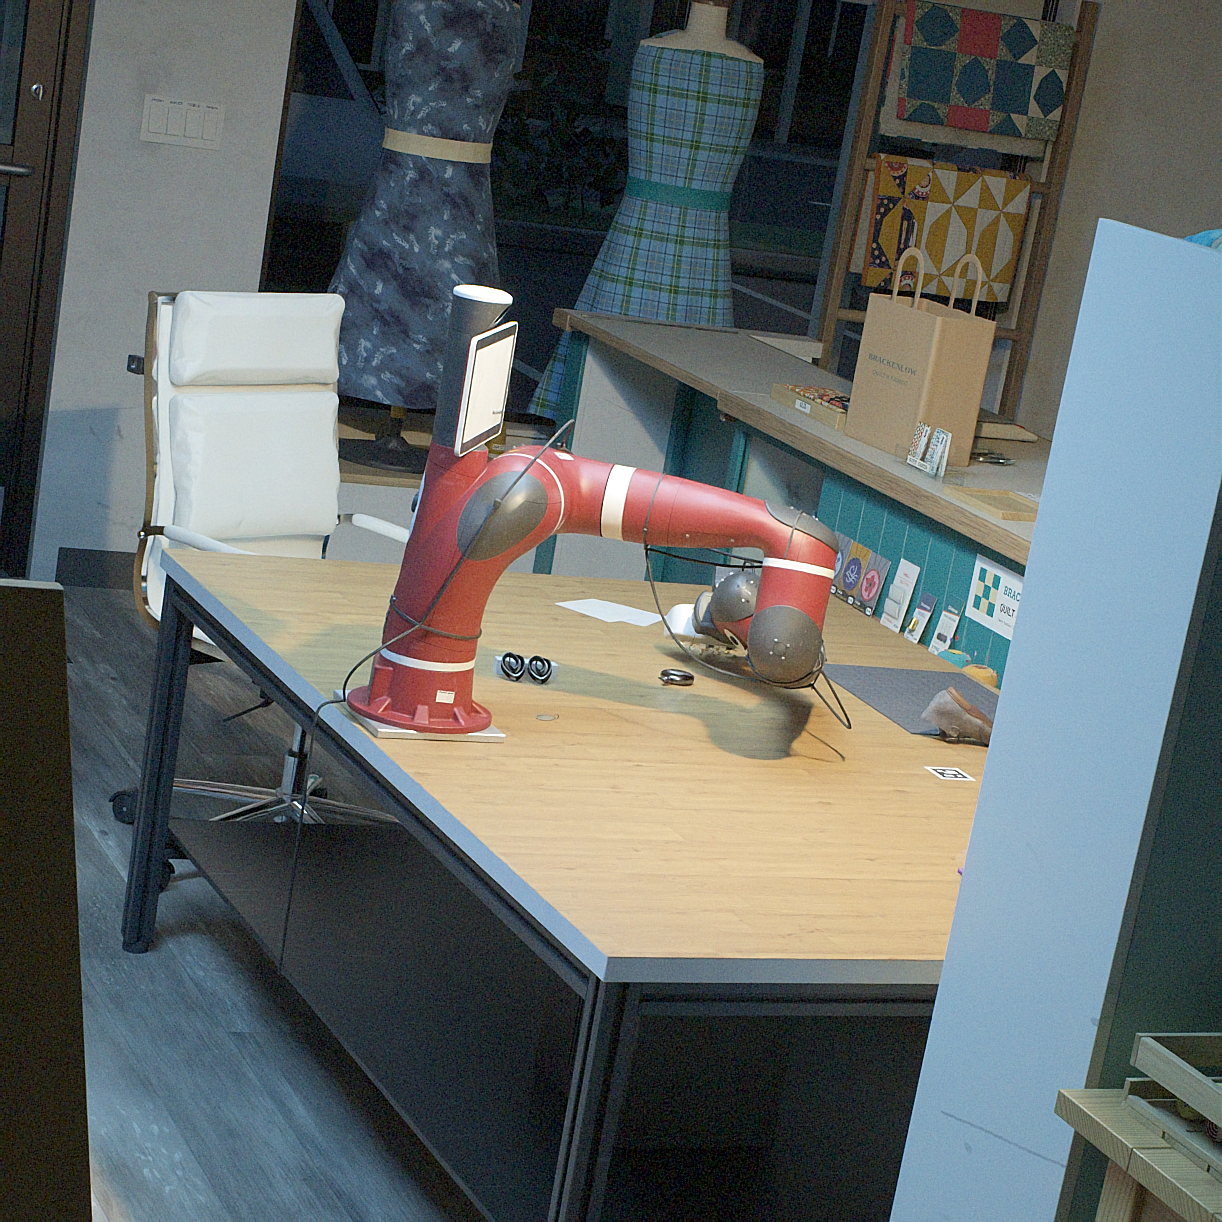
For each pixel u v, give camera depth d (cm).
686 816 408.8
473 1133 415.9
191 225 758.2
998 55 794.1
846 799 430.4
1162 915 319.1
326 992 458.8
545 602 520.6
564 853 383.7
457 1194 453.1
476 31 733.9
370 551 753.3
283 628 472.4
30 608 204.3
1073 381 330.3
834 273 799.0
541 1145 415.7
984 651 562.9
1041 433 868.1
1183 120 852.3
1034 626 335.6
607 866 381.5
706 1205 405.3
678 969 352.8
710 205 773.2
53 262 753.5
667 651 500.3
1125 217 855.5
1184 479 310.1
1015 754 338.2
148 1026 497.1
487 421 423.1
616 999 352.0
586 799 408.8
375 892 507.8
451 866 394.3
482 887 385.0
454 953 485.1
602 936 354.9
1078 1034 324.1
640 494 433.6
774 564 431.5
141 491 775.6
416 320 742.6
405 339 742.4
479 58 735.1
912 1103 454.4
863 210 801.7
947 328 599.2
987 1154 340.3
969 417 608.7
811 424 633.5
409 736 422.7
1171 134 852.3
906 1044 478.9
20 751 207.3
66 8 738.4
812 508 675.8
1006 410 831.3
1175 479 311.6
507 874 375.2
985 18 790.4
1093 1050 321.6
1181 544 310.1
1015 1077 335.5
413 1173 457.9
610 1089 355.7
